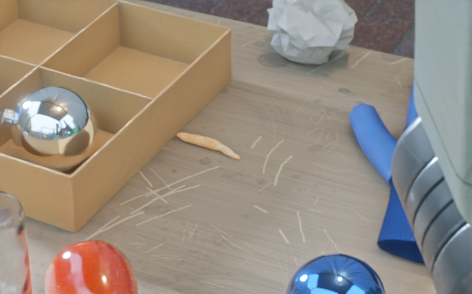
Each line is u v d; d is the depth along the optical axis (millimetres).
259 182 970
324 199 951
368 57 1102
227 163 991
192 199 958
